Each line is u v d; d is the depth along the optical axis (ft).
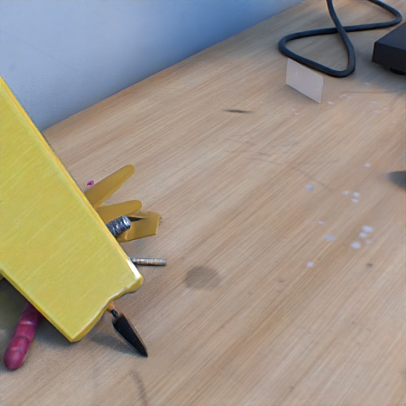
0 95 1.335
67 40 2.047
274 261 1.541
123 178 1.508
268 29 2.687
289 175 1.830
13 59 1.904
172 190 1.757
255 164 1.870
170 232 1.616
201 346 1.327
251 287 1.469
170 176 1.810
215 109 2.122
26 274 1.301
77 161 1.857
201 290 1.457
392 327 1.380
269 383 1.256
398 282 1.493
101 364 1.282
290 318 1.396
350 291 1.466
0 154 1.323
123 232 1.411
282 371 1.281
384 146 1.971
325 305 1.429
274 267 1.524
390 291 1.469
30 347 1.309
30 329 1.303
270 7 2.920
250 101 2.173
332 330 1.371
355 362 1.302
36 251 1.306
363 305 1.432
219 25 2.661
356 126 2.063
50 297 1.299
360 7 2.949
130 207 1.450
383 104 2.190
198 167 1.849
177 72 2.334
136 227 1.419
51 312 1.296
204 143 1.953
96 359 1.291
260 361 1.300
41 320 1.369
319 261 1.545
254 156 1.903
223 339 1.344
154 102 2.149
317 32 2.639
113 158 1.874
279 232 1.628
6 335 1.331
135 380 1.253
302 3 2.958
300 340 1.347
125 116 2.070
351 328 1.376
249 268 1.520
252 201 1.728
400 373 1.281
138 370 1.273
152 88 2.229
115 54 2.241
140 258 1.513
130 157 1.881
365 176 1.838
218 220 1.660
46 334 1.338
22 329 1.294
